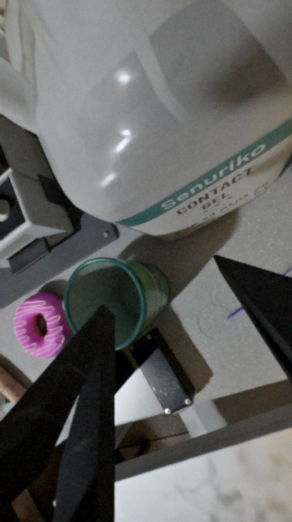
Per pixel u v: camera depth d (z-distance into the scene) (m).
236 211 0.269
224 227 0.273
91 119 0.093
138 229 0.183
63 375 0.072
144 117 0.082
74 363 0.078
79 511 0.067
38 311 0.338
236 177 0.155
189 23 0.062
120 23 0.062
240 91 0.081
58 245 0.362
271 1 0.062
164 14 0.060
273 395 0.803
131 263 0.222
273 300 0.055
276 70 0.079
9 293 0.400
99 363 0.090
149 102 0.078
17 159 0.308
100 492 0.068
